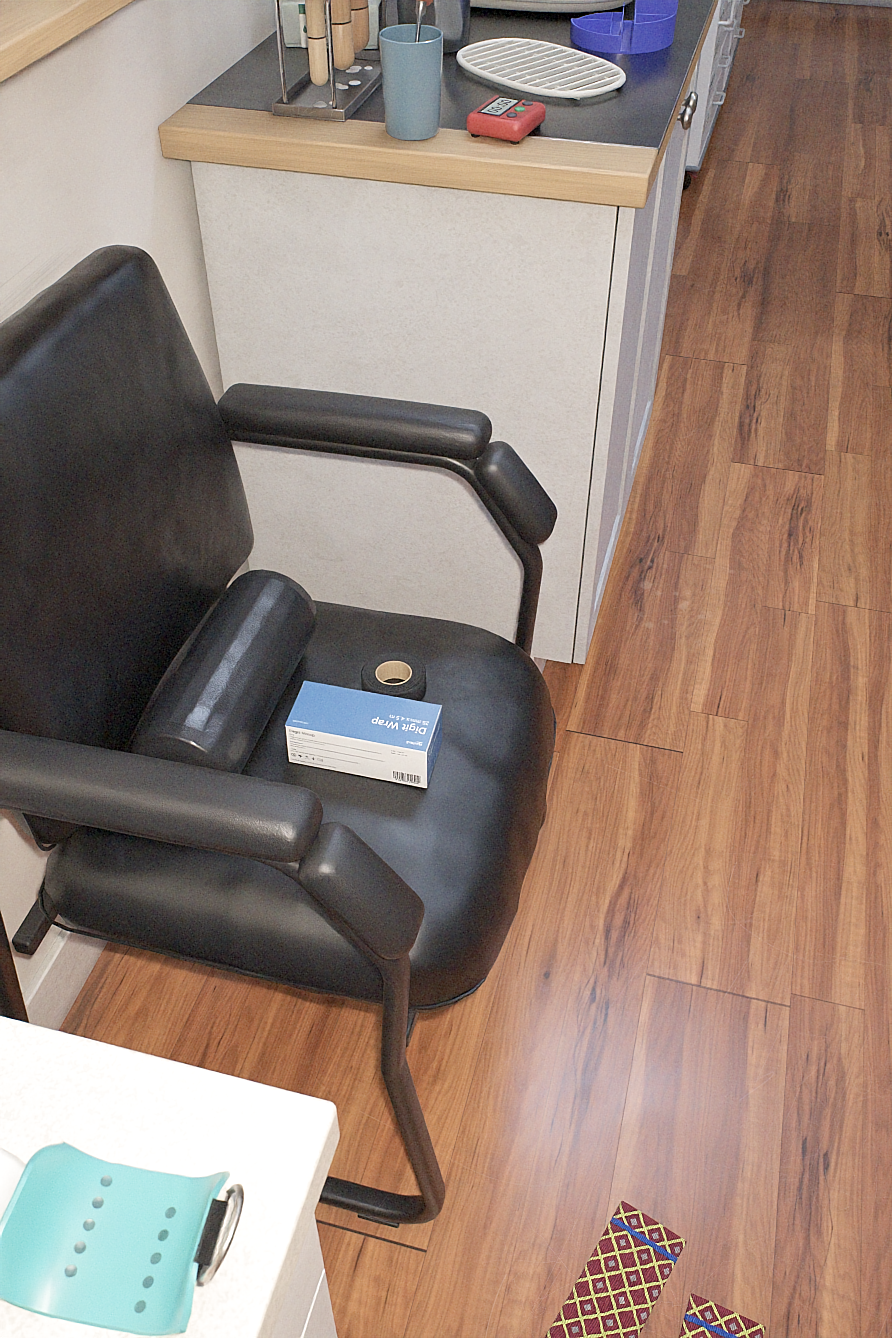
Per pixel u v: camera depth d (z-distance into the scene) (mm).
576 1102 1485
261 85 1509
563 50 1587
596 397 1546
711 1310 1308
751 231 3361
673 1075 1511
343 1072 1513
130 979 1611
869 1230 1372
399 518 1766
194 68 1474
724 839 1786
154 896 1152
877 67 4412
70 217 1267
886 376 2778
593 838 1787
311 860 914
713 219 3420
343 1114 1473
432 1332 1294
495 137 1363
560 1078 1508
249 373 1662
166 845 1178
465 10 1583
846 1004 1585
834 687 2023
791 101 4143
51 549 1046
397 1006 1035
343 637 1398
